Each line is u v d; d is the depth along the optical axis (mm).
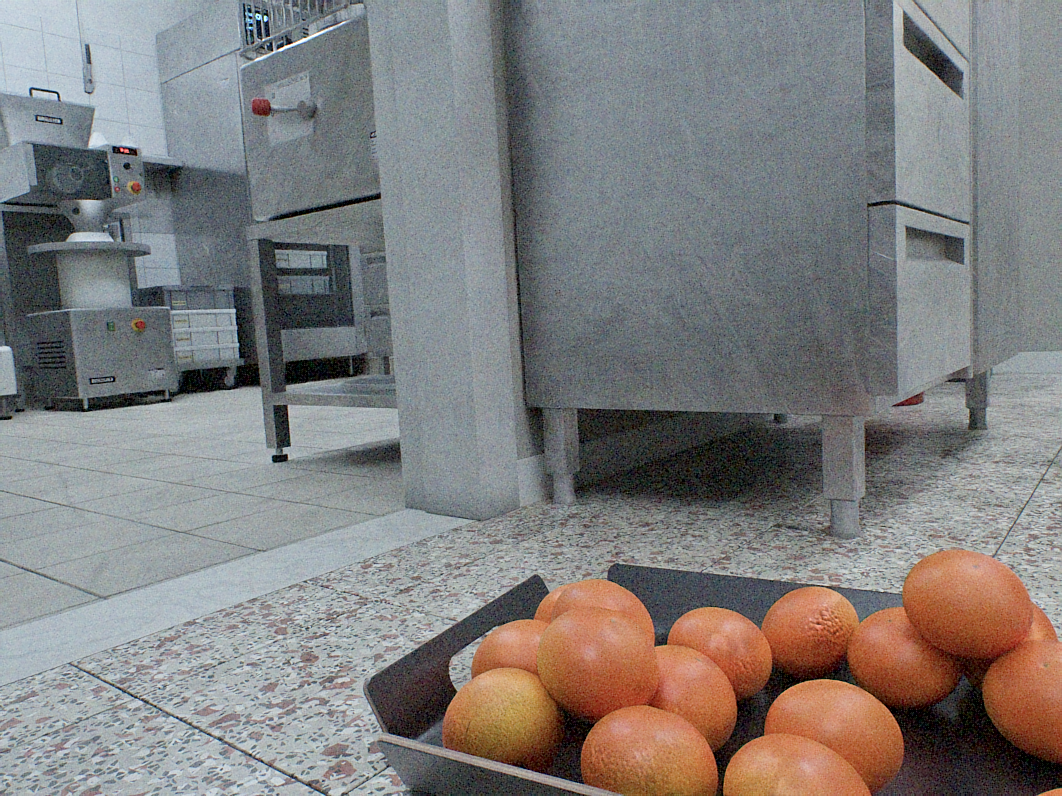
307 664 689
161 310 3661
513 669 477
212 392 4200
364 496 1365
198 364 4142
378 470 1609
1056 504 1056
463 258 1109
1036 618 525
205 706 622
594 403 1148
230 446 2088
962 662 529
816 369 947
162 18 4688
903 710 542
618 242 1093
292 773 520
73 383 3414
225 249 4429
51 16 4222
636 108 1053
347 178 1539
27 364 4155
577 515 1148
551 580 871
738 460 1489
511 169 1202
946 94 1064
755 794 376
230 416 2875
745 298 991
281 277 4480
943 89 1049
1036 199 2694
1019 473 1247
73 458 2039
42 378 3609
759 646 551
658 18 1019
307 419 2627
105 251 3551
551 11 1117
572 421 1218
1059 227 2664
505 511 1184
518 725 448
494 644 556
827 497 967
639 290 1082
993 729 512
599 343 1131
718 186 996
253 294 1758
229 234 4389
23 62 4118
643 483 1338
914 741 503
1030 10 2644
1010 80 1492
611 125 1079
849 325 918
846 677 594
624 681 450
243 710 611
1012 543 905
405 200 1166
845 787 373
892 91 864
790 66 925
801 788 369
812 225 931
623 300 1099
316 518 1226
